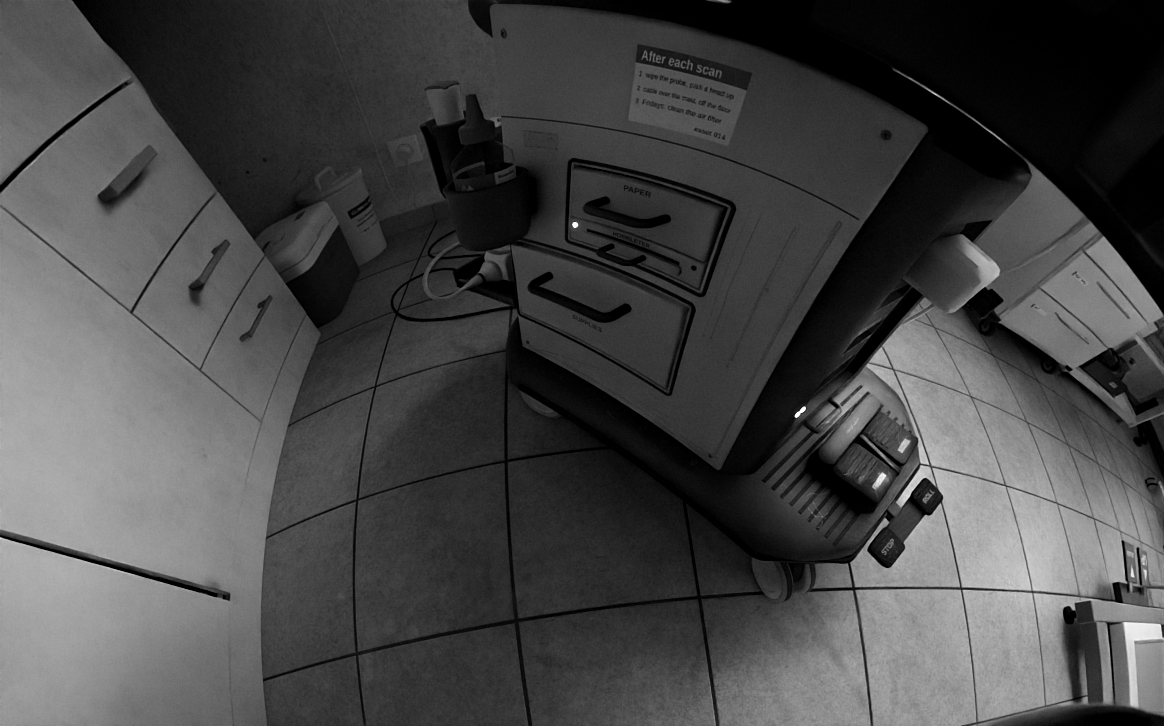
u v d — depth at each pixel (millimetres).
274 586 525
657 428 466
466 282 327
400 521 564
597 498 615
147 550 212
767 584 626
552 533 608
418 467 560
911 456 527
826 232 132
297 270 243
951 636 734
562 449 600
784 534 501
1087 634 737
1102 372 659
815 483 503
